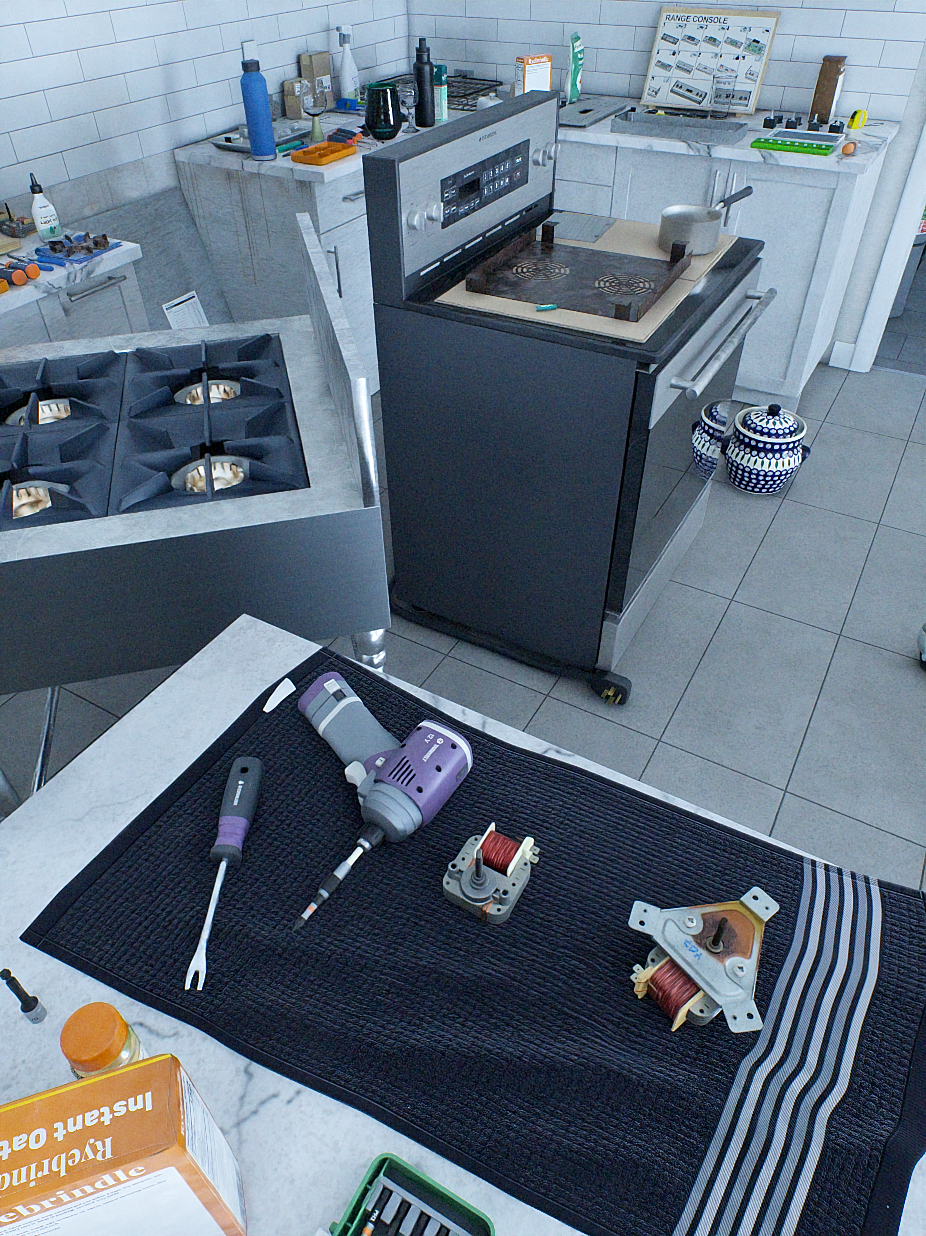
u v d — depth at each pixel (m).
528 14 3.408
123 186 2.730
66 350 1.760
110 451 1.450
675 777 1.966
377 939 0.709
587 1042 0.642
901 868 1.778
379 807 0.750
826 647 2.288
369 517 1.315
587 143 3.010
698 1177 0.576
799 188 2.761
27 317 1.955
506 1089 0.619
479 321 1.734
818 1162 0.577
